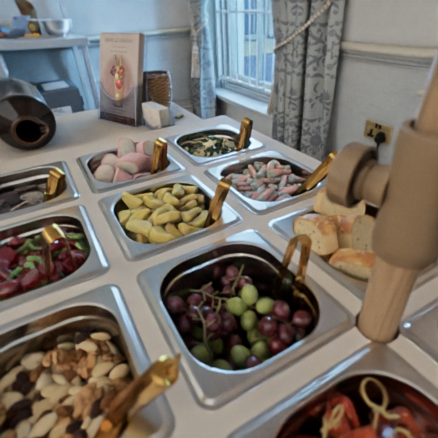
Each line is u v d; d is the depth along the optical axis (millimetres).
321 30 1573
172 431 232
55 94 2084
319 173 466
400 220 218
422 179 196
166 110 775
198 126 778
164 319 309
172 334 295
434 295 325
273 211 460
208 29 2555
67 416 269
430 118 187
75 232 479
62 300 340
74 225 476
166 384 186
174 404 248
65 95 2114
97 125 871
